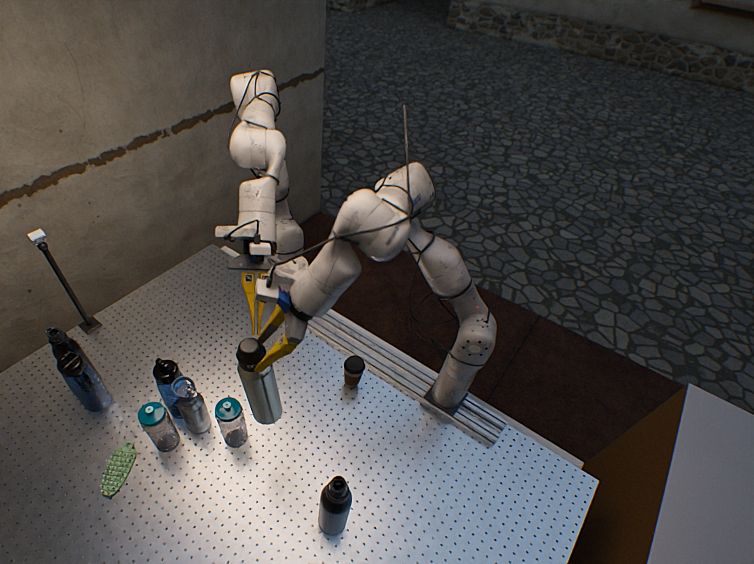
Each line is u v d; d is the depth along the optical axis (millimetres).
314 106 2644
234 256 1723
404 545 997
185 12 1703
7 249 1637
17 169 1520
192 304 1531
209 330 1448
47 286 1852
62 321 2004
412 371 1306
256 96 828
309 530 1019
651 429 1341
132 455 1128
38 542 990
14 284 1730
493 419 1193
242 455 1146
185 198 2216
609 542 1163
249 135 717
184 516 1037
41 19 1342
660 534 977
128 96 1703
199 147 2117
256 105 809
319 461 1137
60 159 1622
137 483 1090
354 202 539
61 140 1589
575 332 2504
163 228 2203
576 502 1066
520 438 1187
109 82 1616
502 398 2186
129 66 1643
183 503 1058
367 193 542
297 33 2227
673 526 989
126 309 1511
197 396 1109
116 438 1175
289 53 2257
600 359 2367
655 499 1067
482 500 1070
